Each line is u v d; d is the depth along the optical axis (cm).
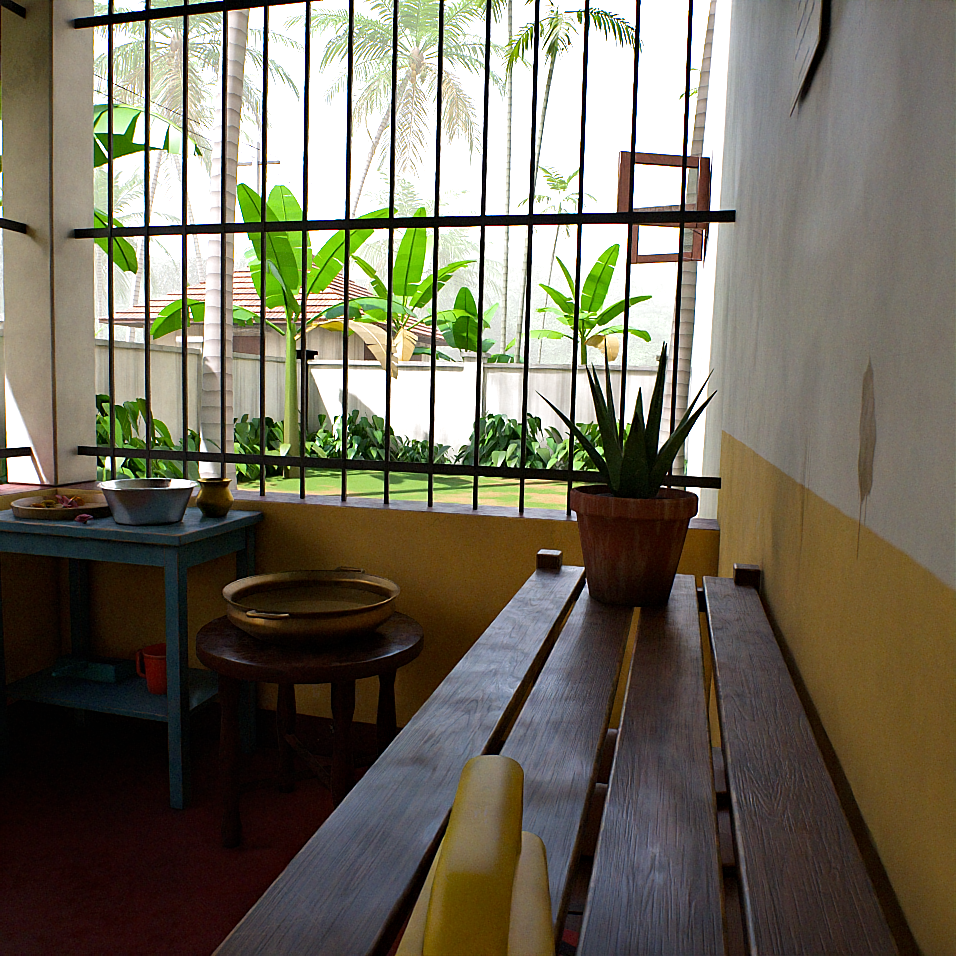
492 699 63.4
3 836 188.6
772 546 98.1
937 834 34.4
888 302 48.1
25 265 247.7
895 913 39.4
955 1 37.2
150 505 202.6
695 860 41.7
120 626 251.6
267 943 34.4
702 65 875.0
